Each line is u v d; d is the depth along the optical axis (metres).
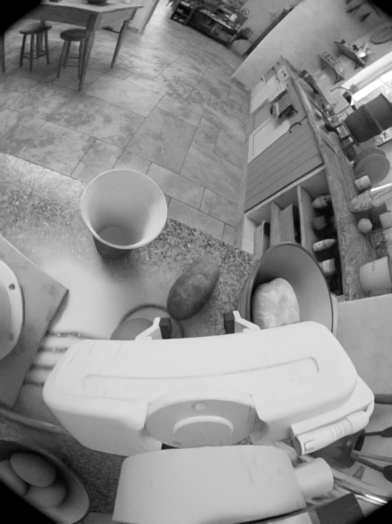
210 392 0.077
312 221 1.058
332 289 0.846
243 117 2.281
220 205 1.609
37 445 0.111
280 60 1.964
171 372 0.105
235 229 1.618
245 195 1.632
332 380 0.083
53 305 0.186
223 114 2.060
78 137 1.106
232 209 1.668
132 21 1.605
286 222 1.244
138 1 1.282
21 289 0.168
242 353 0.118
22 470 0.072
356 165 1.014
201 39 2.790
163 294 0.274
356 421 0.063
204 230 1.462
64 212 0.226
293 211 1.311
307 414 0.074
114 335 0.197
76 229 0.231
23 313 0.160
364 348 0.407
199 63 2.268
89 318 0.215
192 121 1.735
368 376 0.363
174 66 1.917
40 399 0.151
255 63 2.214
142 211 0.215
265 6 3.576
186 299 0.234
